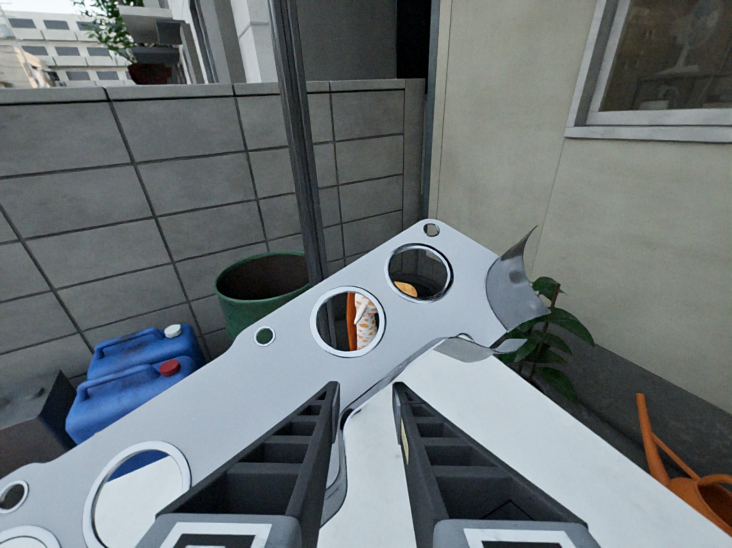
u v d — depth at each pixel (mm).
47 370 1230
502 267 165
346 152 1460
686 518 328
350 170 1507
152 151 1110
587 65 922
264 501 72
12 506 1019
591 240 1055
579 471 374
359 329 865
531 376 1068
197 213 1260
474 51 1244
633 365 1048
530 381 1079
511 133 1201
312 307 168
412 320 167
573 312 1181
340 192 1529
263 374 151
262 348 157
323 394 121
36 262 1084
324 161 1428
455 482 70
